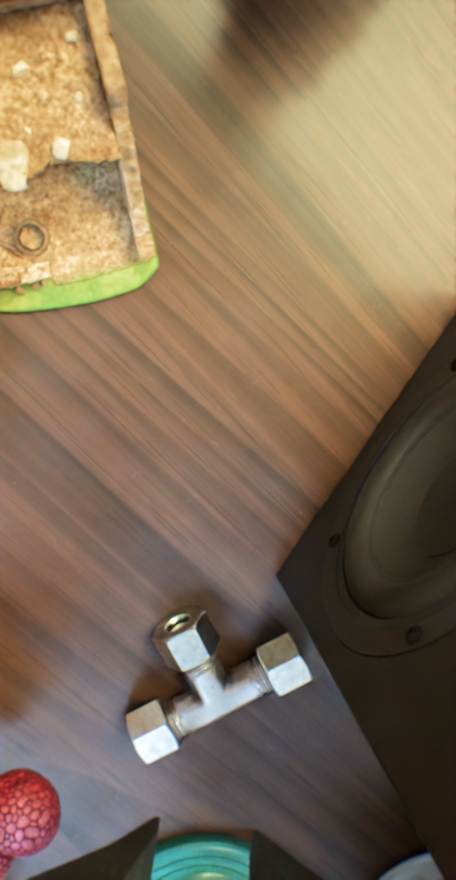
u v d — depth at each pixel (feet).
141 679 1.251
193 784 1.309
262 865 0.772
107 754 1.271
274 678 1.199
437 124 1.129
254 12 1.057
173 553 1.212
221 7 1.050
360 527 1.065
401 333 1.191
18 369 1.113
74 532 1.180
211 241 1.116
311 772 1.340
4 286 1.018
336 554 1.095
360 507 1.089
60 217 1.053
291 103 1.091
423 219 1.157
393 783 0.742
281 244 1.132
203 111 1.075
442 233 1.166
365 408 1.208
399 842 1.402
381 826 1.388
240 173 1.101
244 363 1.163
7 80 0.873
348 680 0.901
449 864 0.632
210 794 1.319
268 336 1.159
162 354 1.141
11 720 1.232
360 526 1.066
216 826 1.334
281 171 1.109
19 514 1.160
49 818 0.985
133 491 1.180
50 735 1.248
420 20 1.093
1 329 1.098
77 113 0.892
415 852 1.413
